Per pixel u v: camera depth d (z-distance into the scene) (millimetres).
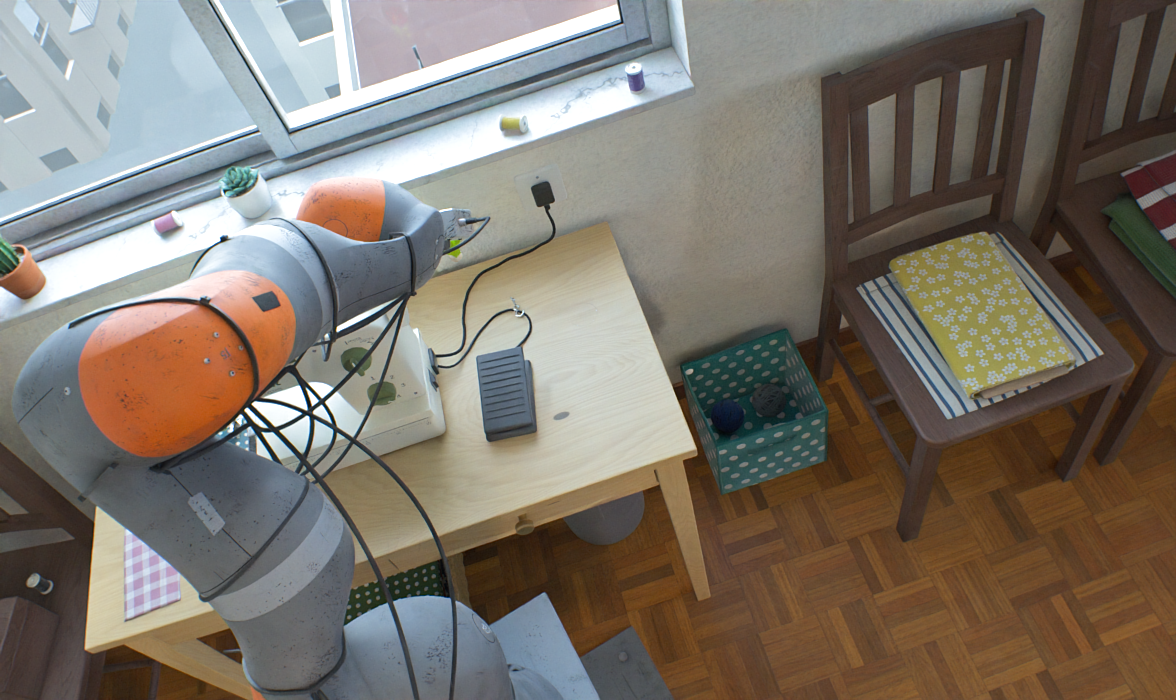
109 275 1411
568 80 1483
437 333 1501
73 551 1718
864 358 2155
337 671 784
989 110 1572
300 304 792
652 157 1536
